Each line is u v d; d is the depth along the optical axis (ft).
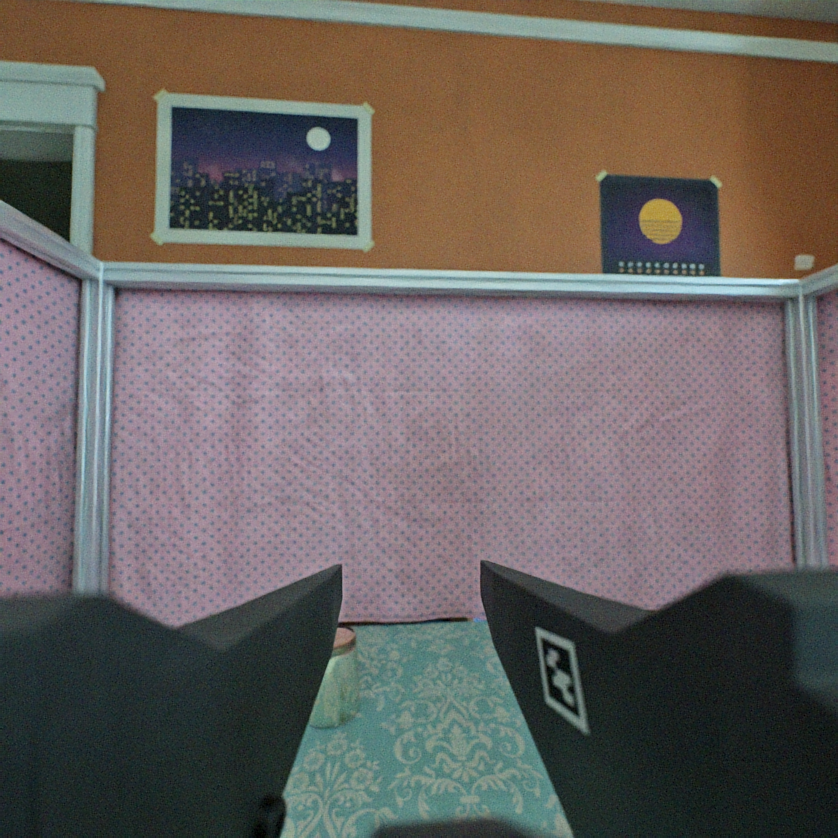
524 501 2.094
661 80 4.358
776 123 4.454
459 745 1.176
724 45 4.389
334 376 2.033
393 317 2.082
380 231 4.024
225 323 2.015
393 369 2.073
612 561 2.075
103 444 1.875
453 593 2.057
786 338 2.188
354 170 4.025
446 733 1.225
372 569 2.030
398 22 4.100
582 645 0.182
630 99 4.317
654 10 4.387
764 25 4.495
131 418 1.944
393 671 1.564
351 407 2.044
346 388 2.043
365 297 2.068
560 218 4.191
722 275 4.319
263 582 1.972
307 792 1.020
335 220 3.985
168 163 3.873
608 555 2.074
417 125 4.104
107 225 3.804
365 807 0.977
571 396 2.124
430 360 2.070
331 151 4.013
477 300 2.112
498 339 2.096
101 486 1.866
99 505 1.831
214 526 1.981
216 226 3.883
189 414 1.968
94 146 3.811
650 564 2.123
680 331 2.196
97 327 1.837
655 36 4.305
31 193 7.547
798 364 2.123
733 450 2.203
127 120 3.862
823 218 4.453
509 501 2.080
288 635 0.210
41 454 1.681
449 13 4.087
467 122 4.149
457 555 2.064
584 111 4.266
